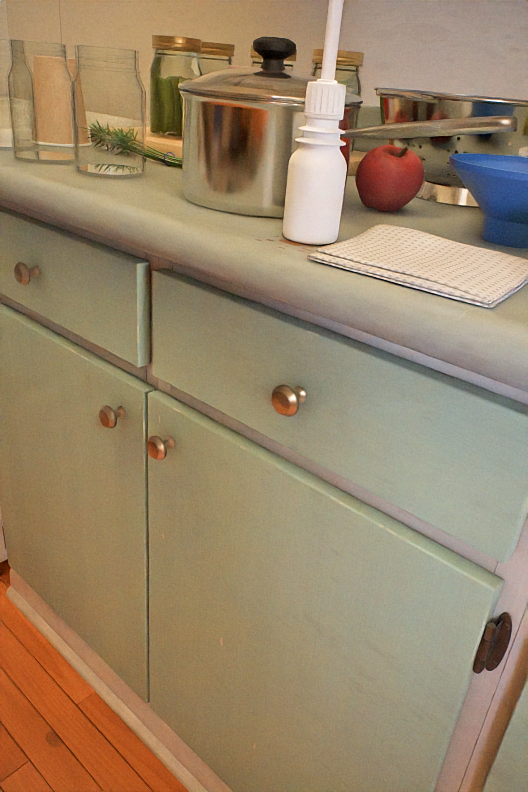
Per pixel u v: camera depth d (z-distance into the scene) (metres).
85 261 0.722
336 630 0.617
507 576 0.491
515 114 0.648
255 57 0.957
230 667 0.771
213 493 0.687
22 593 1.225
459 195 0.740
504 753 0.520
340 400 0.527
